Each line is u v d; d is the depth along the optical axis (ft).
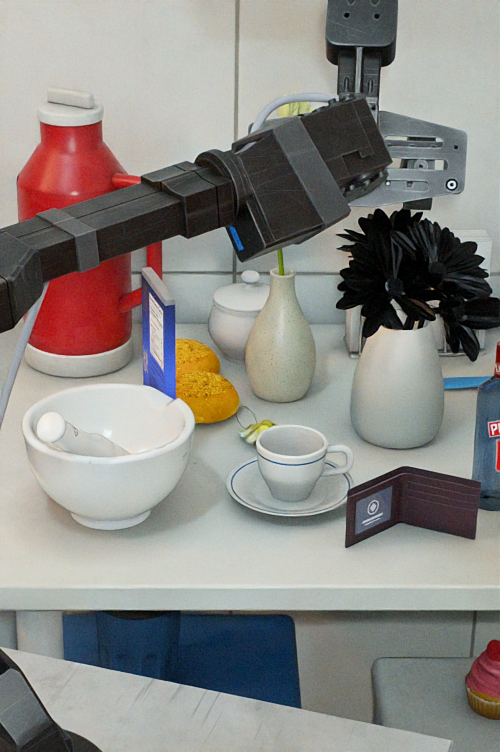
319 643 6.555
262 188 3.064
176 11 5.430
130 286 5.473
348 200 3.428
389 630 6.535
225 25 5.454
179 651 5.708
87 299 5.326
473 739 5.285
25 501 4.690
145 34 5.461
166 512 4.644
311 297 5.891
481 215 5.771
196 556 4.429
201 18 5.442
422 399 4.937
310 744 3.897
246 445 5.027
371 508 4.493
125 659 5.372
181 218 2.983
